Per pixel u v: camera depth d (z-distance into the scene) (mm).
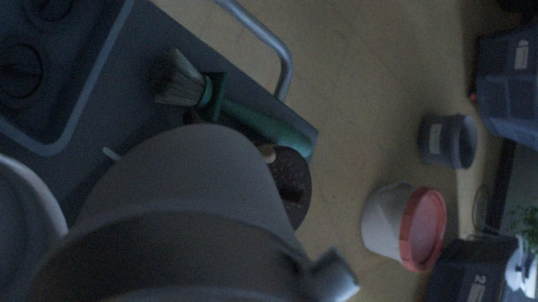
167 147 127
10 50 346
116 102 433
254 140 548
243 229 91
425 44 2271
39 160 386
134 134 448
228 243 86
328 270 90
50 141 357
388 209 1913
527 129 2336
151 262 77
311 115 1755
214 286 75
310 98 1745
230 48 1492
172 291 73
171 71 430
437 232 1991
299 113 1713
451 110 2497
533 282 2383
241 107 499
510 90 2354
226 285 76
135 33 440
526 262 2195
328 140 1827
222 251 83
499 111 2475
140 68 447
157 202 91
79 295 73
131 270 76
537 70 2167
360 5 1907
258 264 84
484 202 2910
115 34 381
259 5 1555
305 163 497
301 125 597
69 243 88
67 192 406
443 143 2149
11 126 328
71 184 409
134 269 76
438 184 2449
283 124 538
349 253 1969
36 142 343
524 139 2493
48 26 363
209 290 74
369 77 1973
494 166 3000
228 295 75
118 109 435
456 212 2632
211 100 461
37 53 360
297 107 1704
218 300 72
